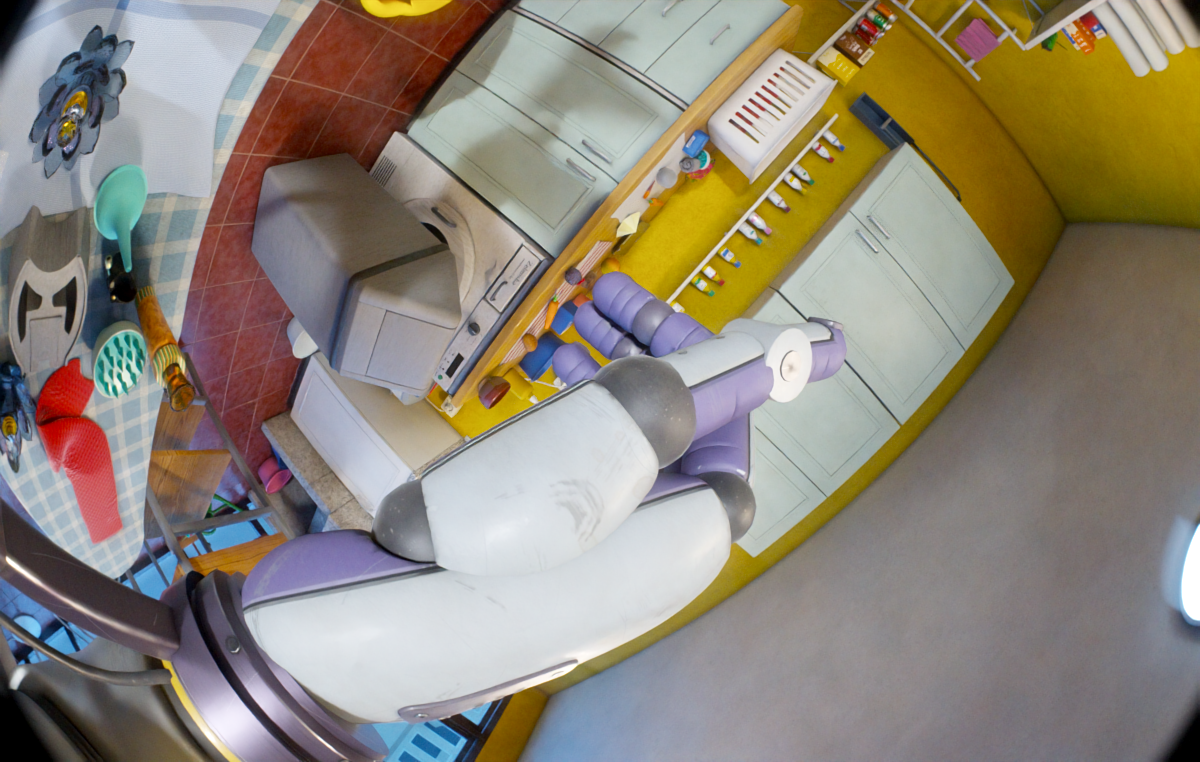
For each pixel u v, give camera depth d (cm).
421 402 230.1
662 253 190.2
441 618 6.4
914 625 102.2
